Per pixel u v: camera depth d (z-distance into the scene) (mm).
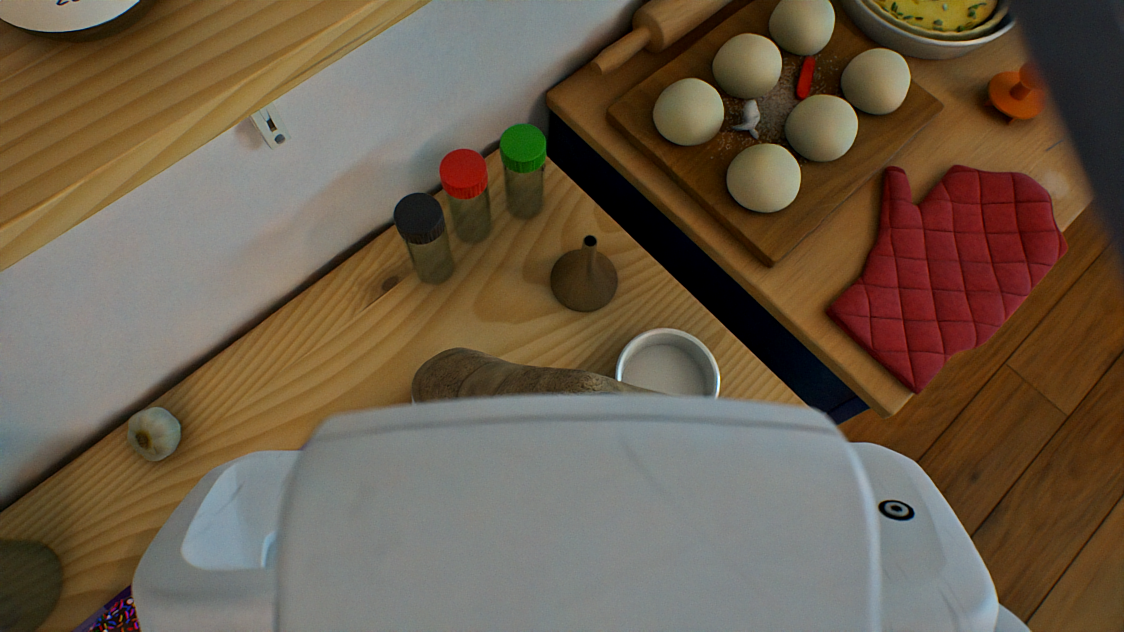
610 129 784
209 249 596
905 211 748
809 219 735
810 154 744
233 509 175
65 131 260
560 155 903
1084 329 1718
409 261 736
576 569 70
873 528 73
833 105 727
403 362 697
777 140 769
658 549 71
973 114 817
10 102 263
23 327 514
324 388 683
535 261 743
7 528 624
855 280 732
